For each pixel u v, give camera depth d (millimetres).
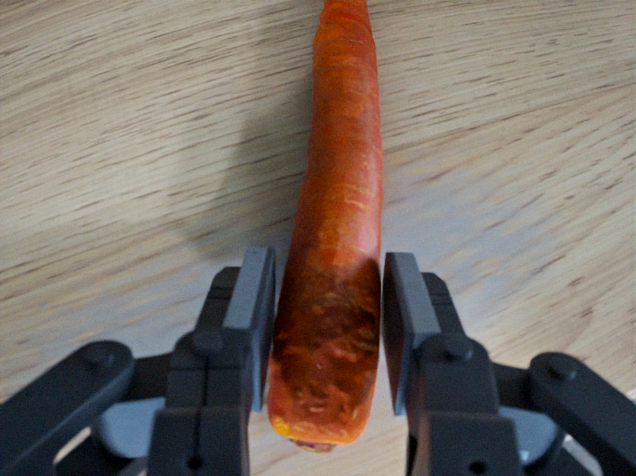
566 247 152
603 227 155
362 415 109
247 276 110
